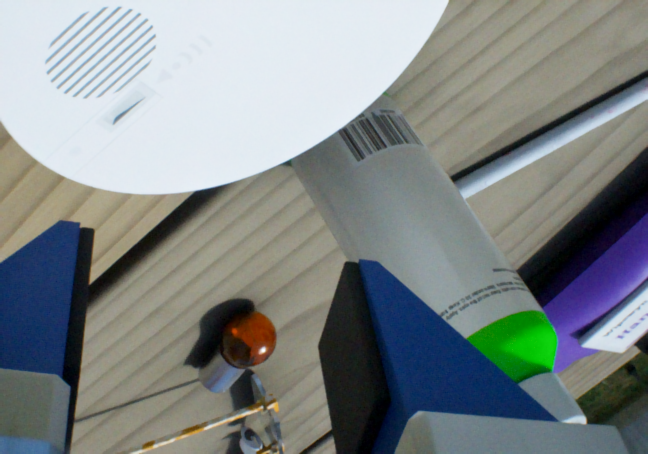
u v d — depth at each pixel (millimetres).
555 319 504
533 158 411
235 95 244
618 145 455
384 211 305
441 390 117
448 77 358
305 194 373
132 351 401
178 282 379
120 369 408
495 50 358
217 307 405
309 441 554
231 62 235
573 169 453
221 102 244
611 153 458
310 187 332
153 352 409
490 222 455
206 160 258
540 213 471
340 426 129
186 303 392
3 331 107
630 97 413
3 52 202
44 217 317
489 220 453
